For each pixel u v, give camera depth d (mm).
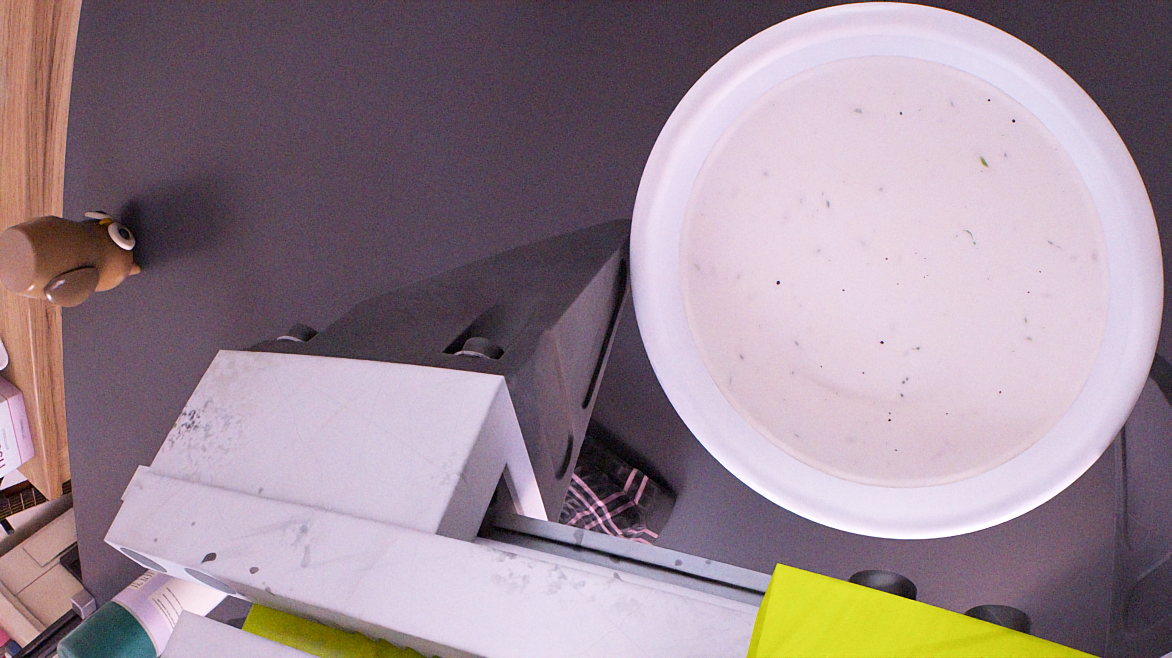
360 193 324
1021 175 64
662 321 103
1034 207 66
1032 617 280
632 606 56
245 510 70
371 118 291
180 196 378
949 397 89
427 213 316
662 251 98
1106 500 228
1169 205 145
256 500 70
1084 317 69
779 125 80
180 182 370
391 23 252
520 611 59
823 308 94
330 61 277
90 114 360
